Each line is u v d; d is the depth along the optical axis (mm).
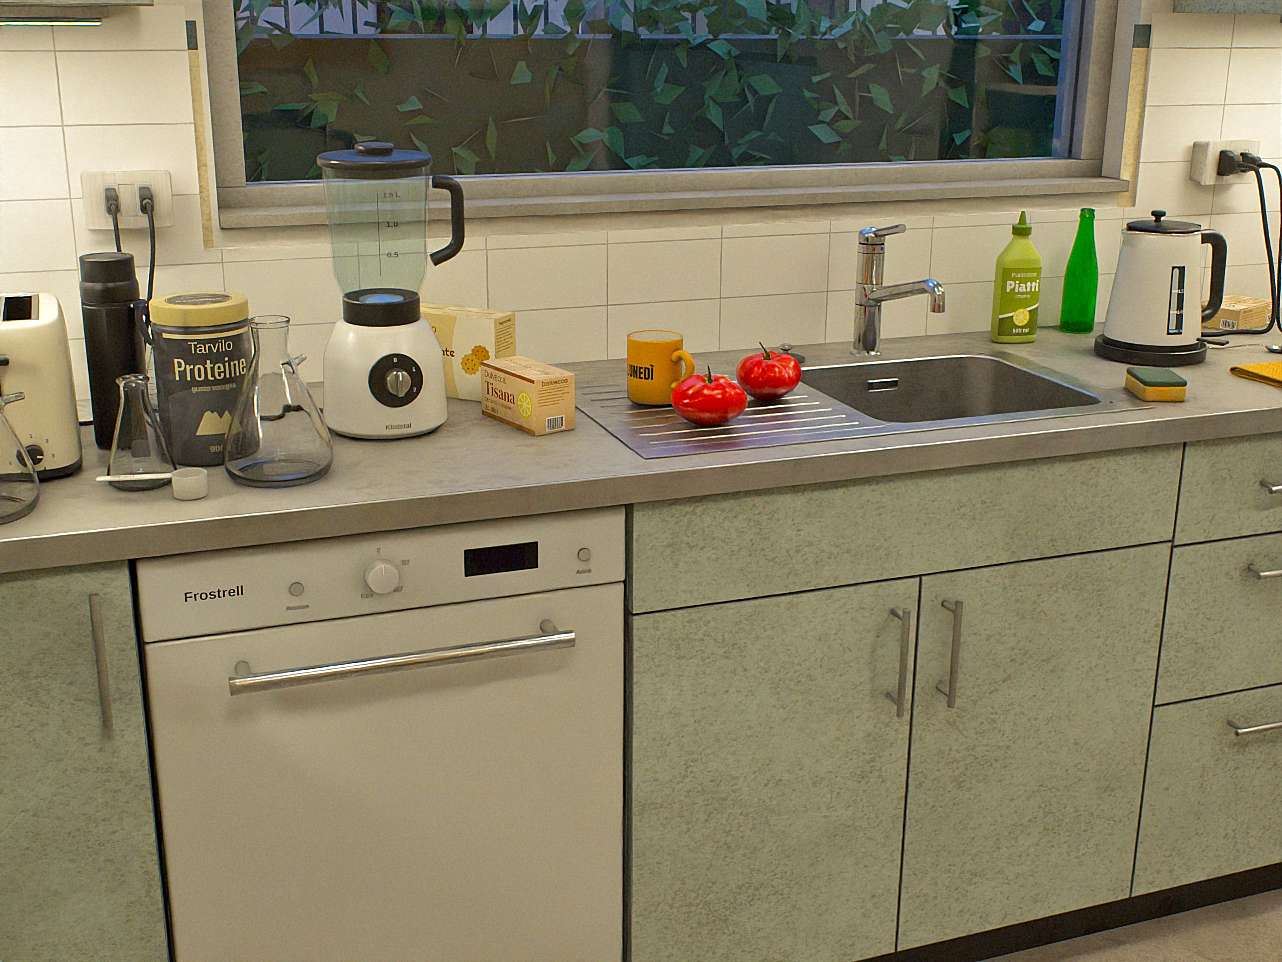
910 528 2095
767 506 2004
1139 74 2723
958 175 2725
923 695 2188
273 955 1943
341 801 1915
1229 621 2361
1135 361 2498
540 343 2457
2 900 1786
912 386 2530
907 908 2294
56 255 2159
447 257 2053
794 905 2214
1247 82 2802
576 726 2005
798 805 2164
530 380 2042
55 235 2151
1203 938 2527
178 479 1775
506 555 1892
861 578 2090
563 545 1918
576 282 2448
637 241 2465
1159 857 2456
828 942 2258
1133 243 2481
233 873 1890
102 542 1687
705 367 2445
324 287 2307
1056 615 2233
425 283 2361
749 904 2184
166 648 1777
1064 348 2617
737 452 1994
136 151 2157
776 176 2599
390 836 1954
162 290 2224
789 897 2207
